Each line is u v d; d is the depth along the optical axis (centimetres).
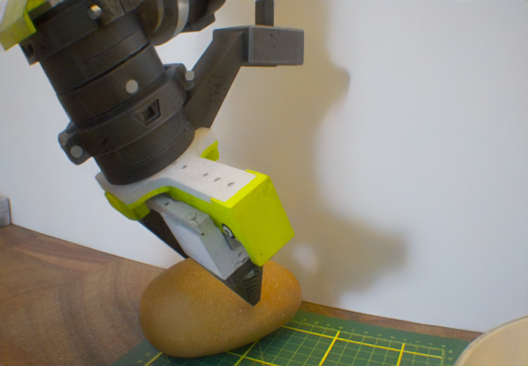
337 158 34.4
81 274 40.9
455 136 30.4
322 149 34.7
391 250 34.2
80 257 44.7
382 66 31.5
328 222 35.8
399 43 30.6
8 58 47.4
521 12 26.3
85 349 29.1
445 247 32.4
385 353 30.0
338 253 36.0
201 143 23.6
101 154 21.2
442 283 33.0
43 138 47.1
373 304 35.7
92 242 47.0
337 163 34.5
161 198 22.7
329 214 35.6
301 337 32.2
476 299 32.1
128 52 20.0
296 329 33.3
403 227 33.4
